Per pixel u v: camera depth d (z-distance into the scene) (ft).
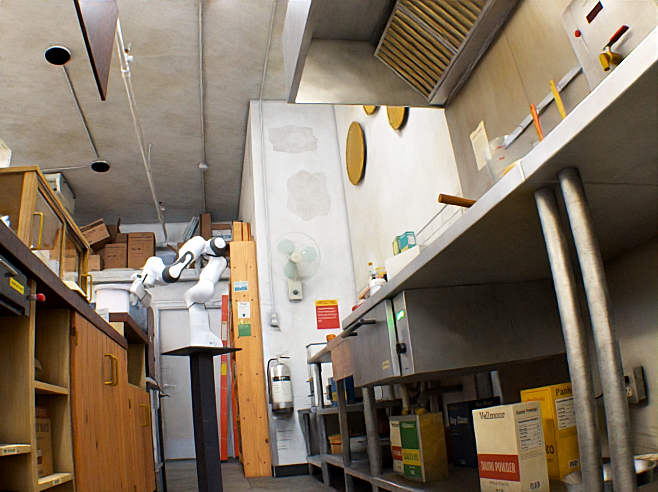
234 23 13.423
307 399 14.154
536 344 5.312
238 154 20.517
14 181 5.722
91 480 4.862
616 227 3.978
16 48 12.723
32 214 5.450
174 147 19.428
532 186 2.985
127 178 21.355
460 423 6.531
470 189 8.283
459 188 8.719
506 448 3.970
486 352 5.183
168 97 16.323
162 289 23.195
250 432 14.066
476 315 5.302
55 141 17.771
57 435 4.521
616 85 2.062
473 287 5.403
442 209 9.388
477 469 5.960
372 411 6.937
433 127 9.653
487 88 7.530
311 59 8.896
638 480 2.660
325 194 16.357
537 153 2.752
